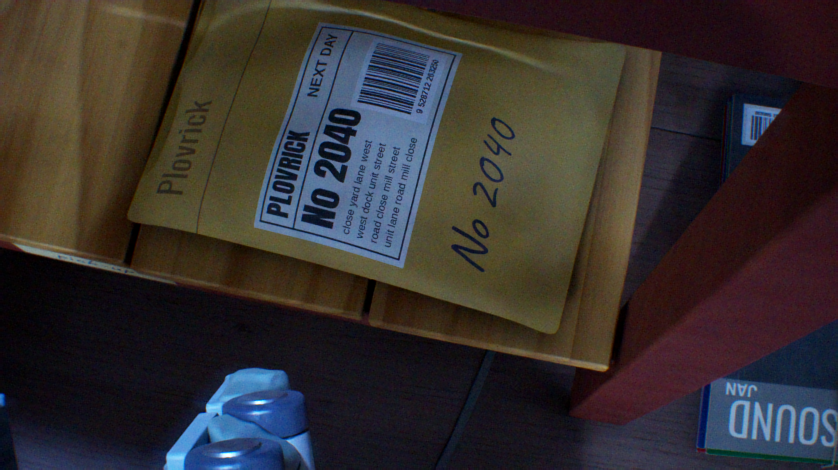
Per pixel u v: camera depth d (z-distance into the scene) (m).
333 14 0.659
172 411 0.919
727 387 0.882
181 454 0.178
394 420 0.913
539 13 0.230
